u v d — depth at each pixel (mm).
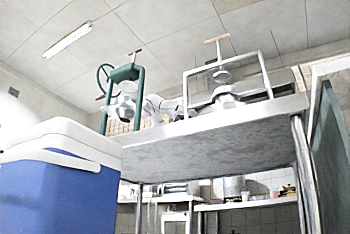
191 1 2645
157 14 2832
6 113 3405
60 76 3986
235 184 2617
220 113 683
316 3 2494
